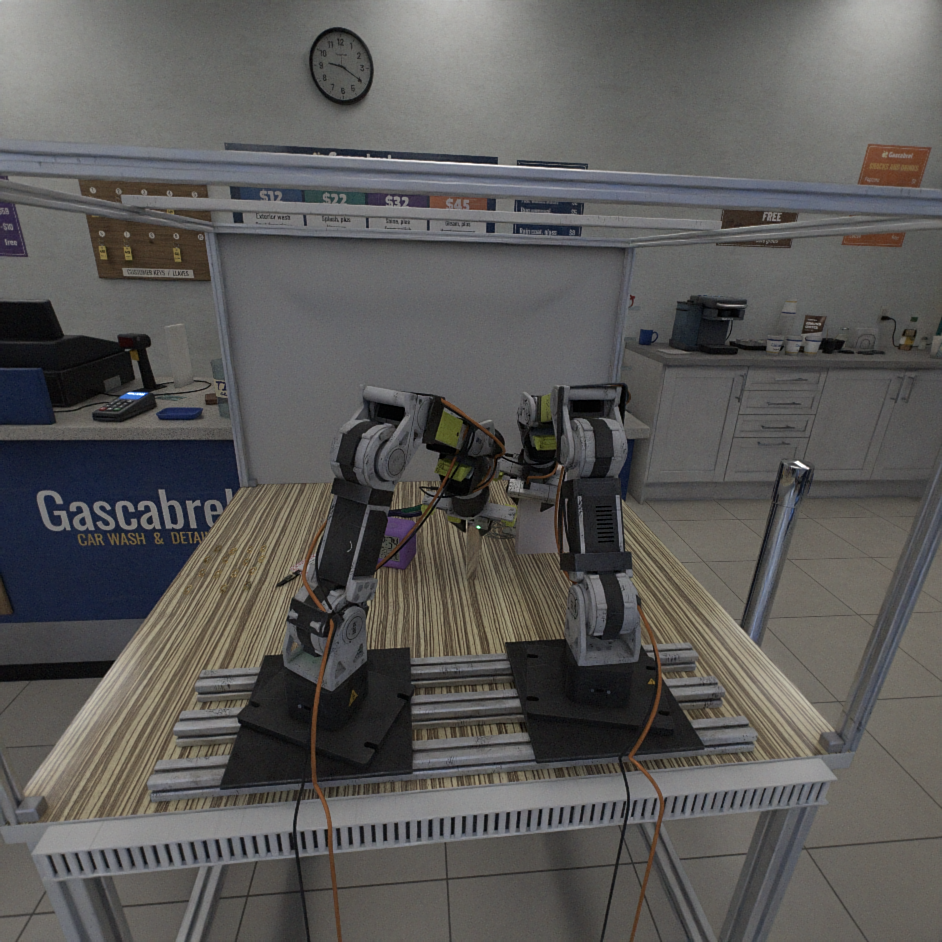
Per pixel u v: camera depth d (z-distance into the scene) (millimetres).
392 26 2758
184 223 1019
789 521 1276
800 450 3251
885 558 2750
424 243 1240
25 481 1515
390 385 1352
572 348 1372
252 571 1010
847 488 3463
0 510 1540
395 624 882
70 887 614
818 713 730
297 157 367
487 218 888
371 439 595
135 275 3050
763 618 1380
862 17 2943
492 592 976
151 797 579
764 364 2981
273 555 1074
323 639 588
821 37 2960
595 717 654
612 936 1160
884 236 3395
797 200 416
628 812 572
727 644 859
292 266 1225
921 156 3239
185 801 586
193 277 3083
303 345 1292
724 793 627
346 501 628
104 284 3070
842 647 2083
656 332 3331
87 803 580
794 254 3385
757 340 3373
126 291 3095
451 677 756
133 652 801
